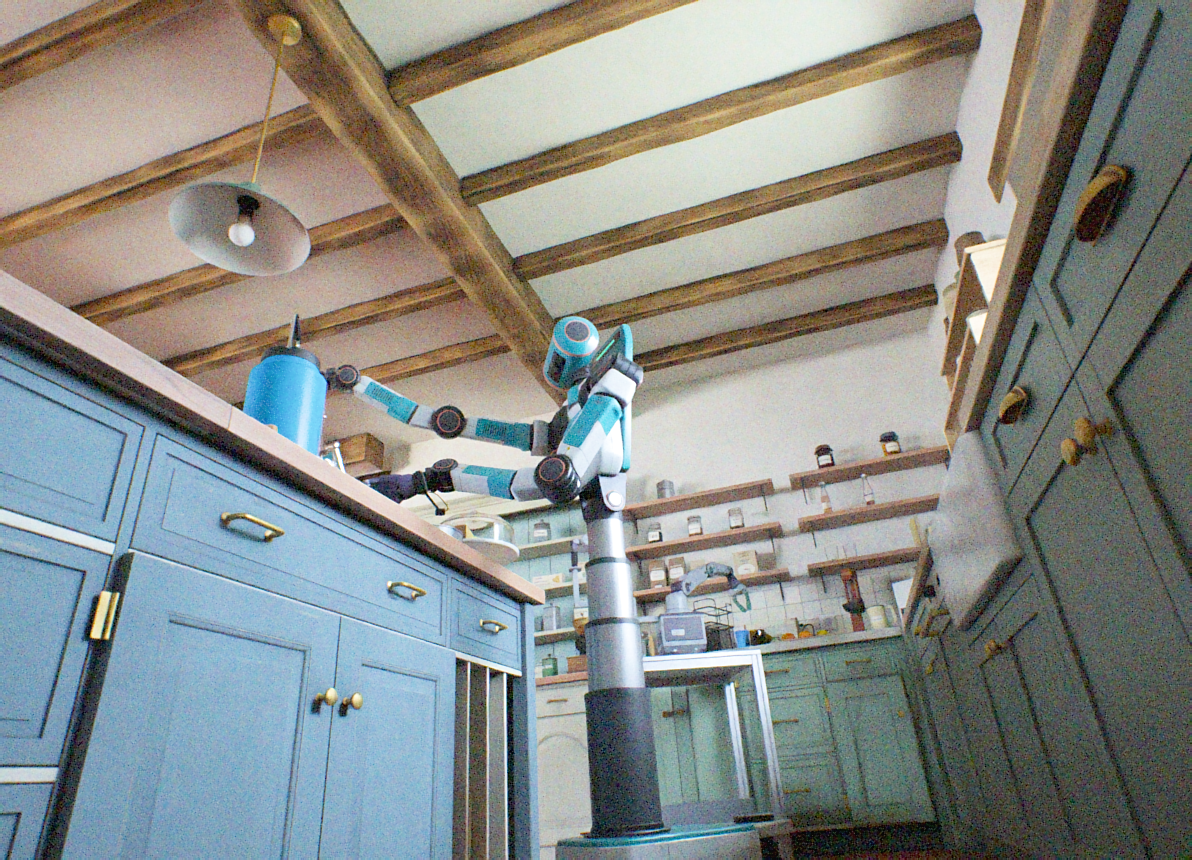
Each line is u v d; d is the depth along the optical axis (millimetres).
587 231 3508
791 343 4541
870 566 3947
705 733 3365
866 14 2605
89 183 3022
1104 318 762
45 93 2645
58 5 2371
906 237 3601
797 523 4230
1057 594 1116
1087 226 741
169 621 1012
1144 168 640
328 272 3628
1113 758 1014
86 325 943
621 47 2651
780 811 2663
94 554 944
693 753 3345
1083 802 1208
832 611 3944
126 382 1005
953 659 2219
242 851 1047
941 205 3522
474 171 3122
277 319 3934
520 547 4449
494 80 2734
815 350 4635
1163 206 611
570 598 4453
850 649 3333
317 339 3940
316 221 3312
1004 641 1483
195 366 4077
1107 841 1128
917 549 3747
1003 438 1228
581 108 2876
